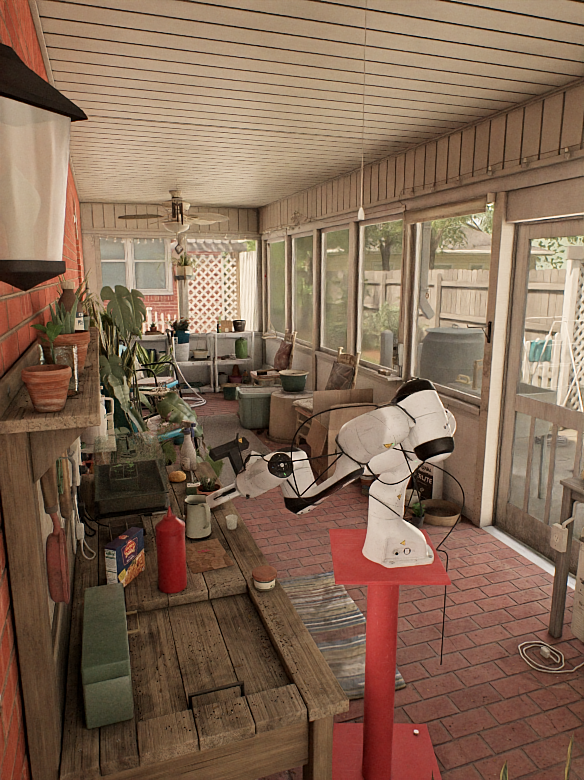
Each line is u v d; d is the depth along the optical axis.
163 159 4.762
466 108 3.281
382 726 1.867
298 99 3.113
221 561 1.688
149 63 2.580
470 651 2.615
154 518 1.989
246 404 6.214
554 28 2.208
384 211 4.861
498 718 2.221
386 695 1.845
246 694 1.200
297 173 5.428
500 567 3.362
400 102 3.167
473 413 3.855
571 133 2.874
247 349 8.610
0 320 1.002
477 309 9.590
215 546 1.779
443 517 3.890
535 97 3.057
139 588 1.548
